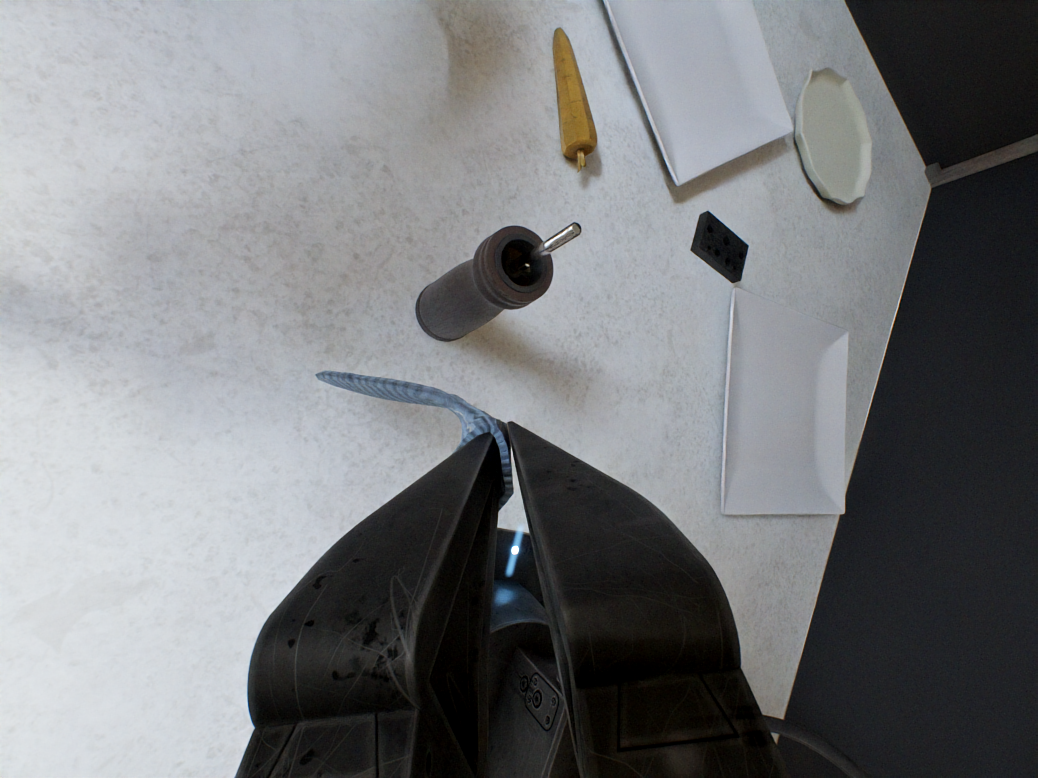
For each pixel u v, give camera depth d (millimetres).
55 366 231
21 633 221
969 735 417
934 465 564
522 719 235
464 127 354
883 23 687
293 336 287
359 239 310
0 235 224
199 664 256
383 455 312
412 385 174
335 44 308
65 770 227
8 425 222
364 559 61
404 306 324
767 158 565
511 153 375
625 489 72
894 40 697
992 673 429
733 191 527
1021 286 611
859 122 670
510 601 297
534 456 92
